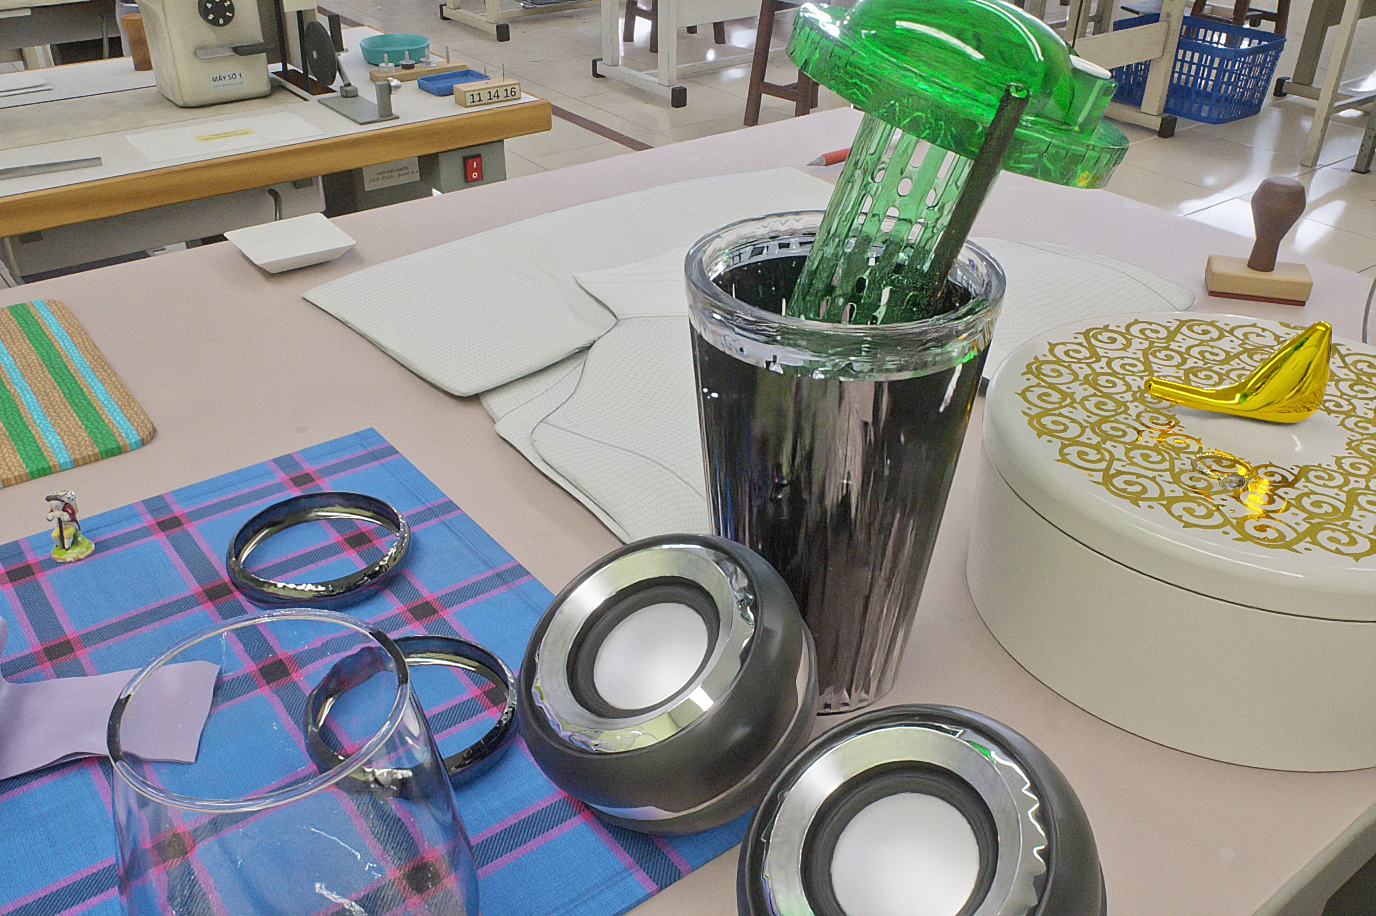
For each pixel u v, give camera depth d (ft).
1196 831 1.288
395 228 2.748
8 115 4.936
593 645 1.258
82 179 4.286
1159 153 12.846
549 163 12.290
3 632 1.381
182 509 1.761
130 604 1.574
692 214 2.793
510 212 2.846
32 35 7.926
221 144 4.626
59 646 1.502
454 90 5.153
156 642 1.511
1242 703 1.324
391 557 1.597
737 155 3.235
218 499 1.784
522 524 1.757
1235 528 1.291
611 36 14.661
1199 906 1.207
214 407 2.038
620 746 1.127
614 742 1.130
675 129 13.346
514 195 2.946
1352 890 2.633
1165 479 1.376
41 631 1.526
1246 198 11.670
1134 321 1.728
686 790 1.122
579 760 1.139
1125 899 1.213
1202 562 1.259
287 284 2.475
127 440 1.915
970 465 1.912
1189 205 11.480
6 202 4.111
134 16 5.448
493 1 16.604
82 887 1.197
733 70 15.584
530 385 2.089
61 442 1.907
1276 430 1.457
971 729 1.047
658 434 1.846
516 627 1.545
